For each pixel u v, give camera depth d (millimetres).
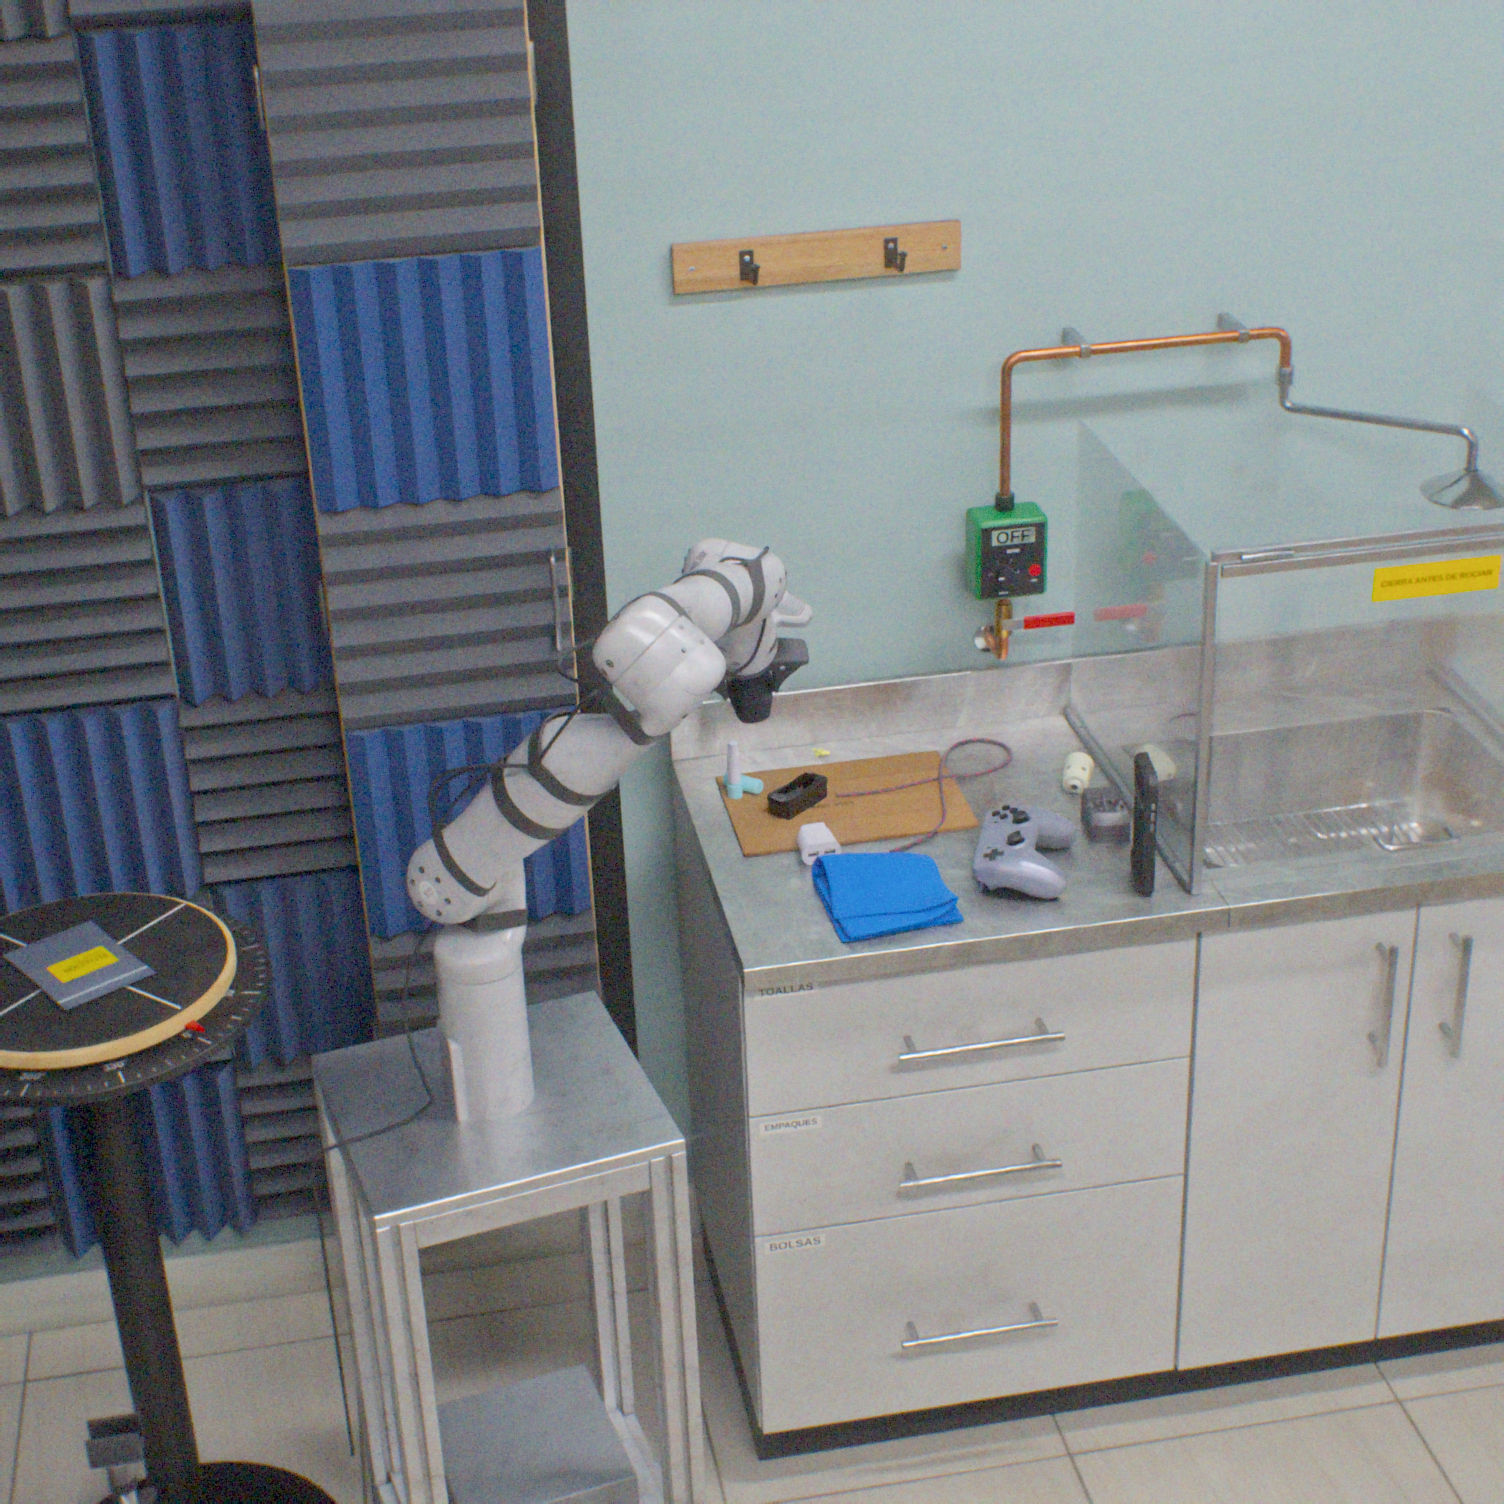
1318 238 3121
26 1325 3471
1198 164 3048
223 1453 3247
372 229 2748
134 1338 2824
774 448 3110
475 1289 3529
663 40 2861
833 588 3211
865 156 2966
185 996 2574
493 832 2404
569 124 2802
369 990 3316
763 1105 2885
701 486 3114
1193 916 2849
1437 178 3115
